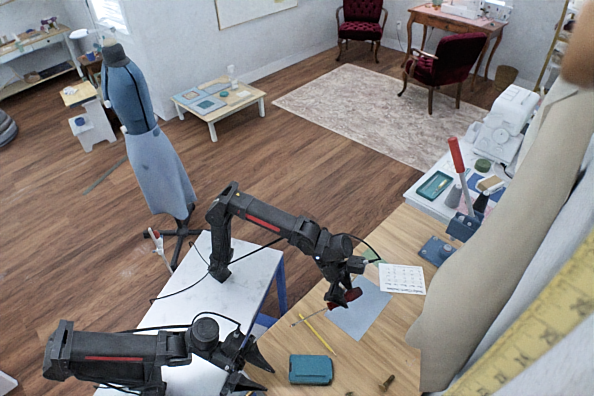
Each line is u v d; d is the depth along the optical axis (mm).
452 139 884
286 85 4066
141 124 1601
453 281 442
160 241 1734
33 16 4294
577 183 681
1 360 1734
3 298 2050
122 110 1511
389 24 4661
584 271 100
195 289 1149
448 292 452
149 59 3138
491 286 391
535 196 315
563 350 224
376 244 1202
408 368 886
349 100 3701
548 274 451
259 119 3513
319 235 891
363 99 3703
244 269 1198
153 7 2906
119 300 2030
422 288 1061
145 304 2005
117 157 3153
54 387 1638
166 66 3300
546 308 119
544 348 128
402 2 4336
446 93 3754
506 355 148
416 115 3410
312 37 4563
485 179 1392
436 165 1538
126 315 1954
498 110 1385
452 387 226
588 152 764
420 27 4349
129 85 1419
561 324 116
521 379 276
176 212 1934
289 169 2881
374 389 854
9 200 2789
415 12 3741
